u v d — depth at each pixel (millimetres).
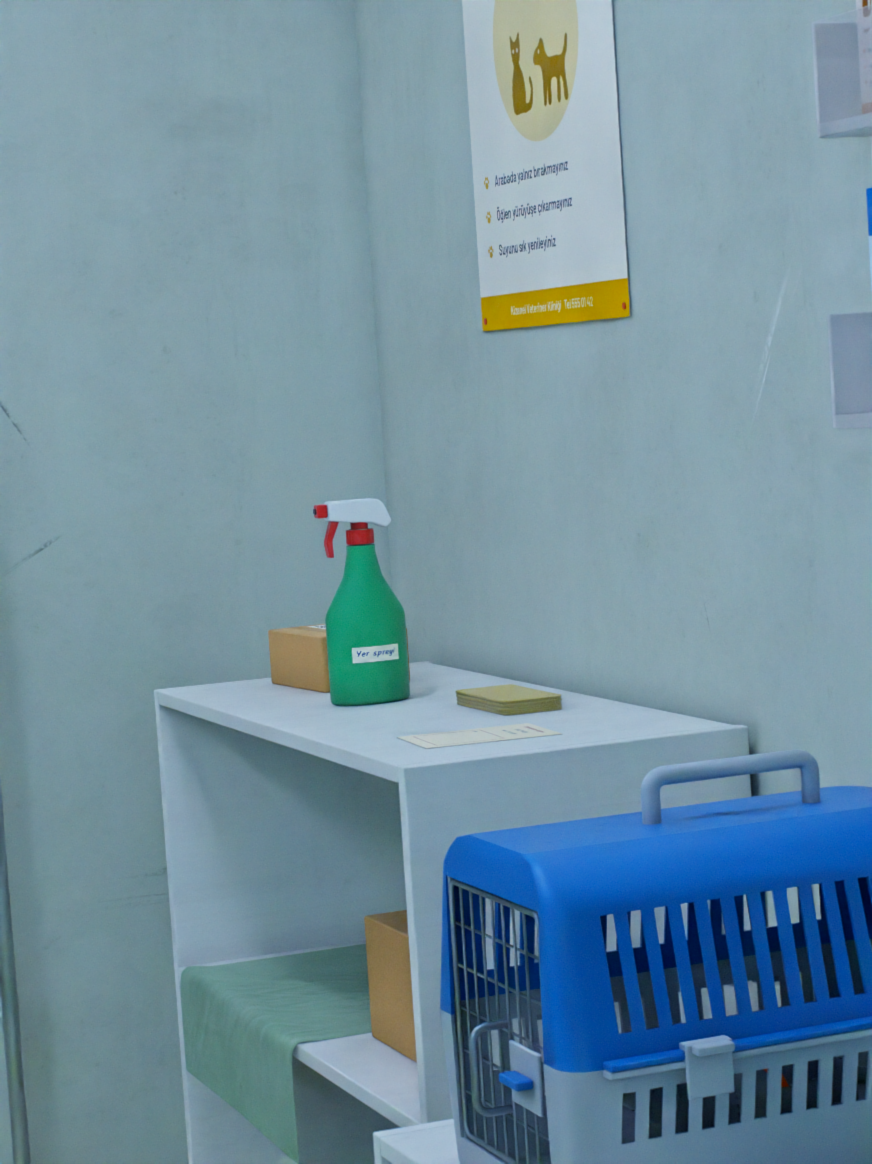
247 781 3471
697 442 2816
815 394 2577
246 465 3625
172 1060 3627
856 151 2467
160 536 3585
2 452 3501
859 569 2529
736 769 2220
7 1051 3433
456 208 3375
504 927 2136
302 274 3642
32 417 3513
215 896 3462
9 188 3487
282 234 3628
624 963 2058
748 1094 2094
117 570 3566
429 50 3413
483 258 3300
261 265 3620
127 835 3588
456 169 3364
